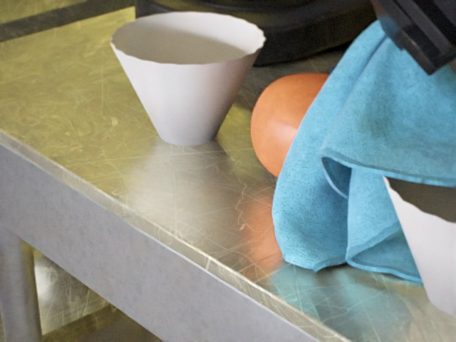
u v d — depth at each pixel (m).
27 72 0.815
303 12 0.826
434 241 0.479
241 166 0.668
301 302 0.532
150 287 0.637
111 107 0.752
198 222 0.605
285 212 0.565
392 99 0.525
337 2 0.849
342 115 0.518
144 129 0.718
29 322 0.954
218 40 0.713
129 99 0.765
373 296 0.536
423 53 0.454
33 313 0.953
